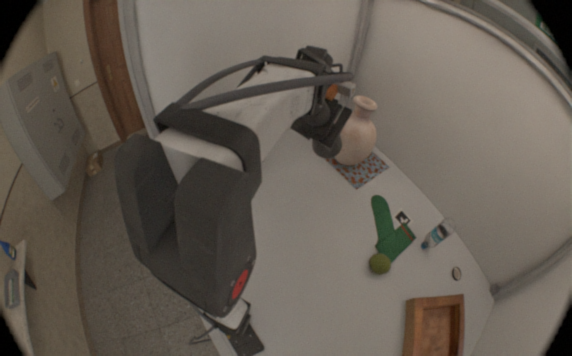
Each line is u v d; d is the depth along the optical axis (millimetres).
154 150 93
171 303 1024
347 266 518
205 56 476
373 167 793
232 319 251
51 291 462
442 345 306
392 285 478
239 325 277
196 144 97
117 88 1591
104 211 1367
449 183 592
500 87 263
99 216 1321
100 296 881
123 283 1017
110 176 1646
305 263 519
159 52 382
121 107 1798
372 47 650
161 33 342
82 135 1294
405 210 660
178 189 77
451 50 365
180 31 371
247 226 107
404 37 498
